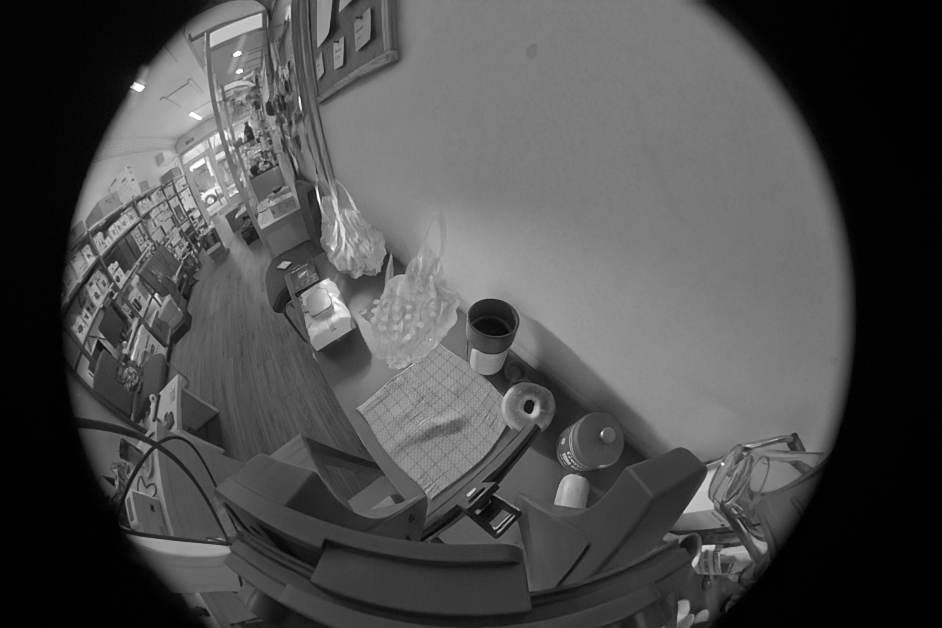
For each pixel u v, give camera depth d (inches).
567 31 3.36
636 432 11.19
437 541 23.89
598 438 9.95
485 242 13.57
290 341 55.47
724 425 5.62
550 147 7.31
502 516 10.12
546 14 3.14
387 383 15.70
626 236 7.10
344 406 14.62
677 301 6.48
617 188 6.36
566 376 14.33
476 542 9.14
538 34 4.05
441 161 12.14
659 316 7.43
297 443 12.51
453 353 17.39
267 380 47.23
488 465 5.60
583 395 13.87
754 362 3.94
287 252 50.53
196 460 15.46
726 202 3.35
